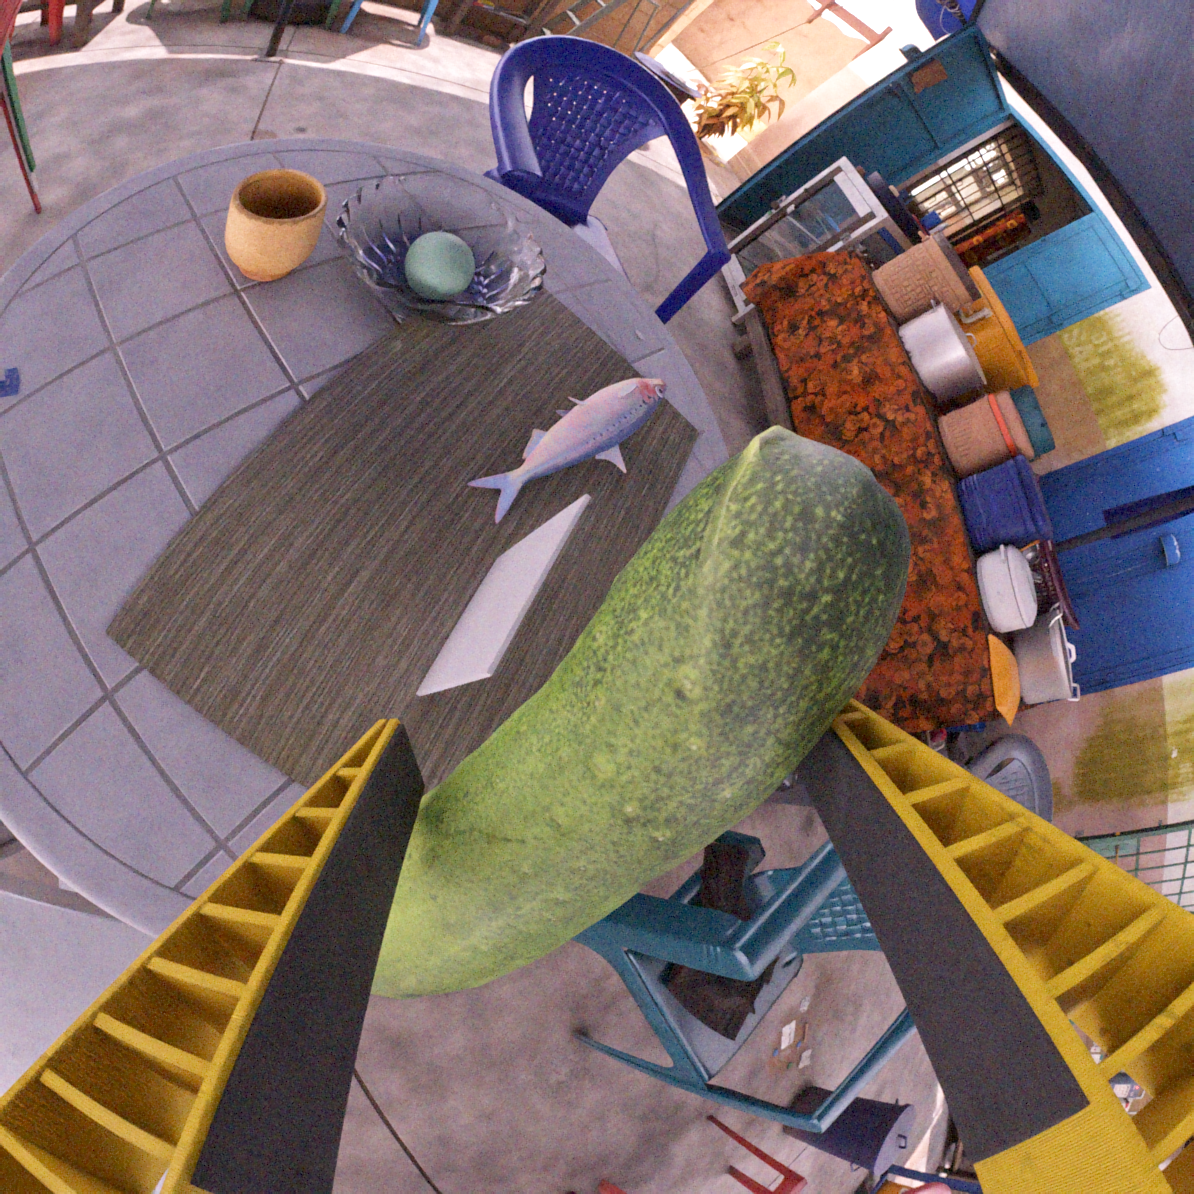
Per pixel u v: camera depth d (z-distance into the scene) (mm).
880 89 1532
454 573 360
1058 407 1980
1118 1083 1174
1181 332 1274
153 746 216
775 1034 1301
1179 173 581
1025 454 1206
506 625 250
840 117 1758
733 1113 1112
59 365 204
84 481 214
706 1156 1002
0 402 172
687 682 62
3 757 149
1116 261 1447
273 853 60
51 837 158
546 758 75
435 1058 769
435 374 389
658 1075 753
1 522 172
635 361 548
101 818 183
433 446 374
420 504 357
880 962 1743
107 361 229
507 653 369
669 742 64
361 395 347
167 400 258
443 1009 823
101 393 226
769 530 57
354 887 61
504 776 80
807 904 555
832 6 2999
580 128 850
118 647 216
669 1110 1006
